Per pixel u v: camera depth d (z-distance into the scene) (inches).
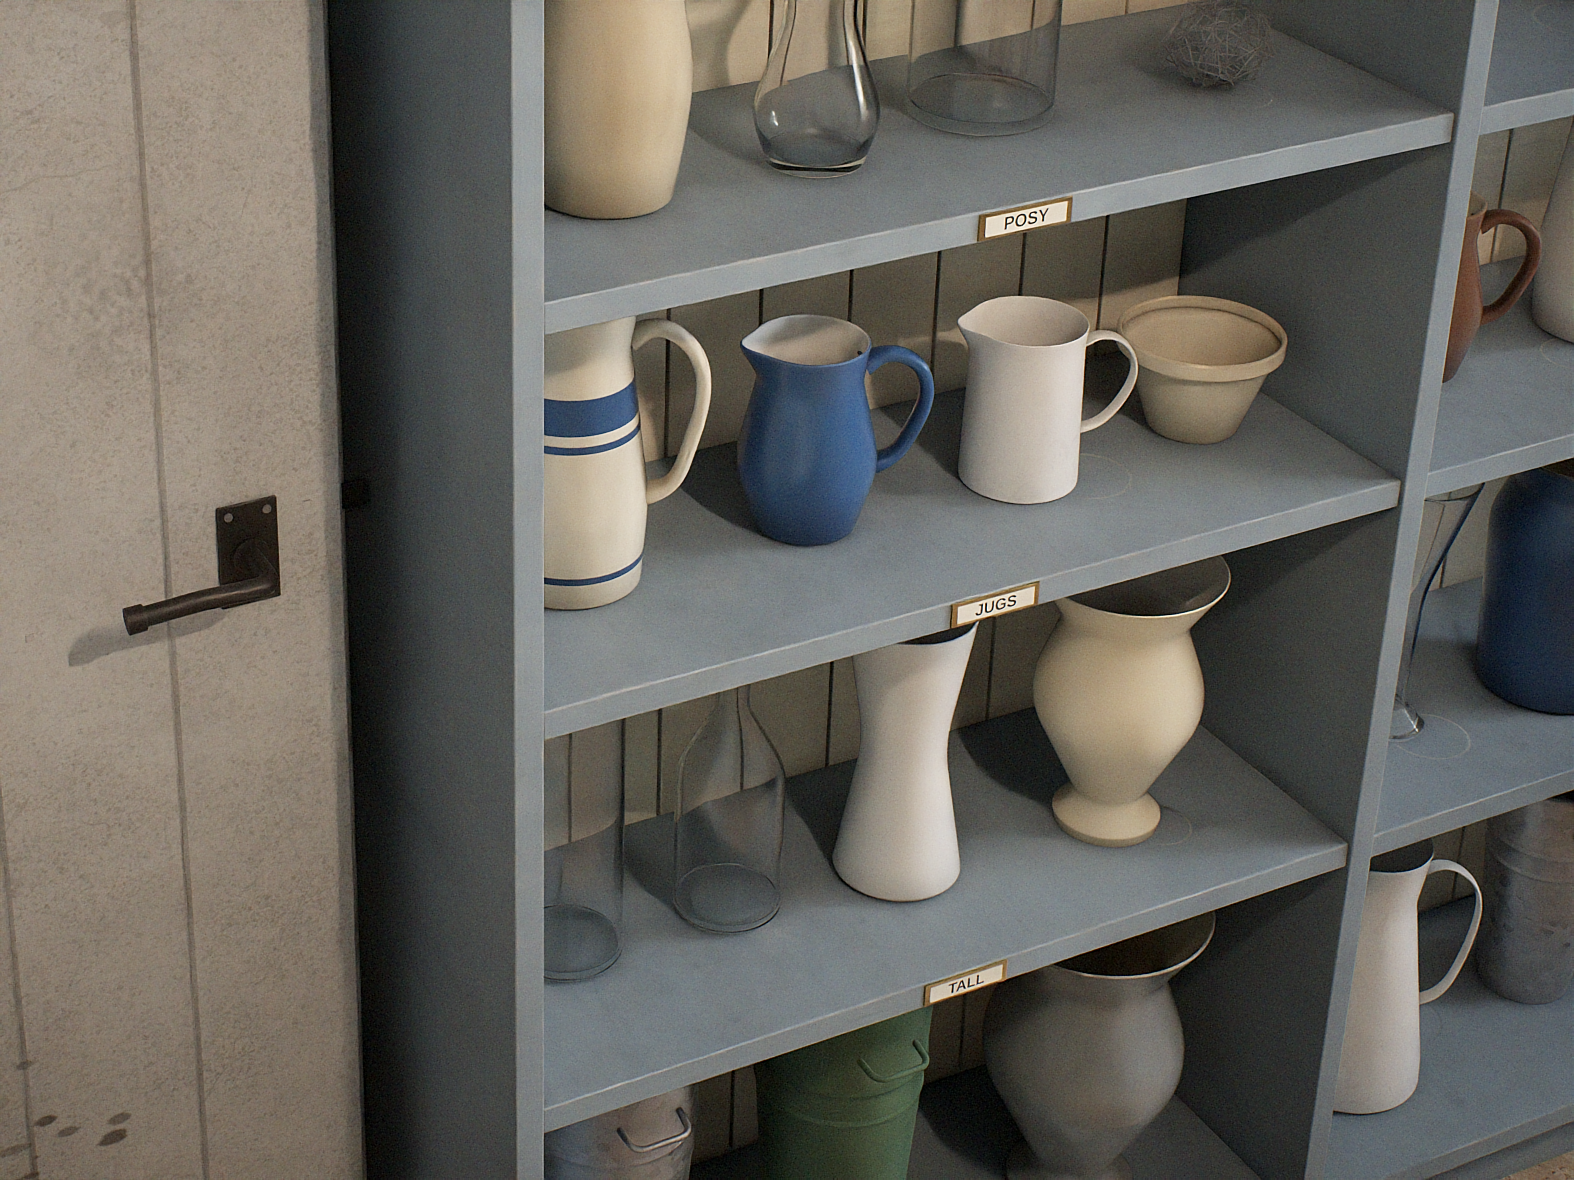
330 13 87.45
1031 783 107.56
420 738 92.31
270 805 91.52
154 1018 92.81
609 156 83.09
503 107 76.62
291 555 88.14
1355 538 100.50
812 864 103.05
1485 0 90.35
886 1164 104.68
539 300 78.96
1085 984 104.12
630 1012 95.64
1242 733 108.77
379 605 93.58
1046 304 97.14
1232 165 88.56
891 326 101.75
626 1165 99.20
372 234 87.68
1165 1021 107.25
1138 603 104.10
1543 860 118.82
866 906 100.80
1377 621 100.25
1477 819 106.77
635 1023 95.13
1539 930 120.54
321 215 83.95
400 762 94.59
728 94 93.84
